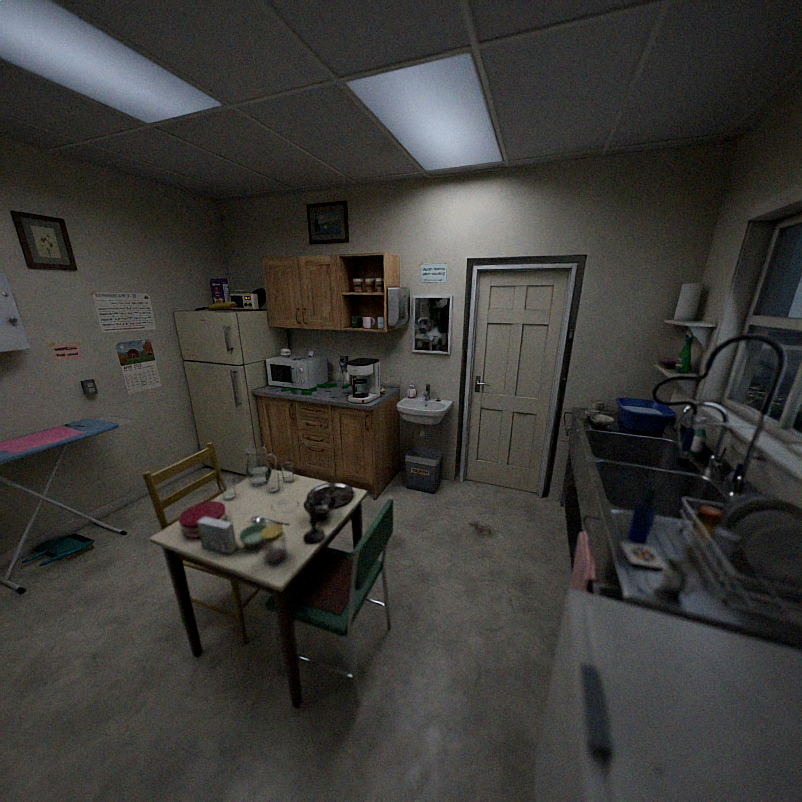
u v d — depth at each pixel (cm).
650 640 85.3
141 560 235.6
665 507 180.3
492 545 252.3
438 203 272.5
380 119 181.5
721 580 108.2
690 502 175.2
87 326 256.7
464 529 269.4
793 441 146.8
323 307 300.7
